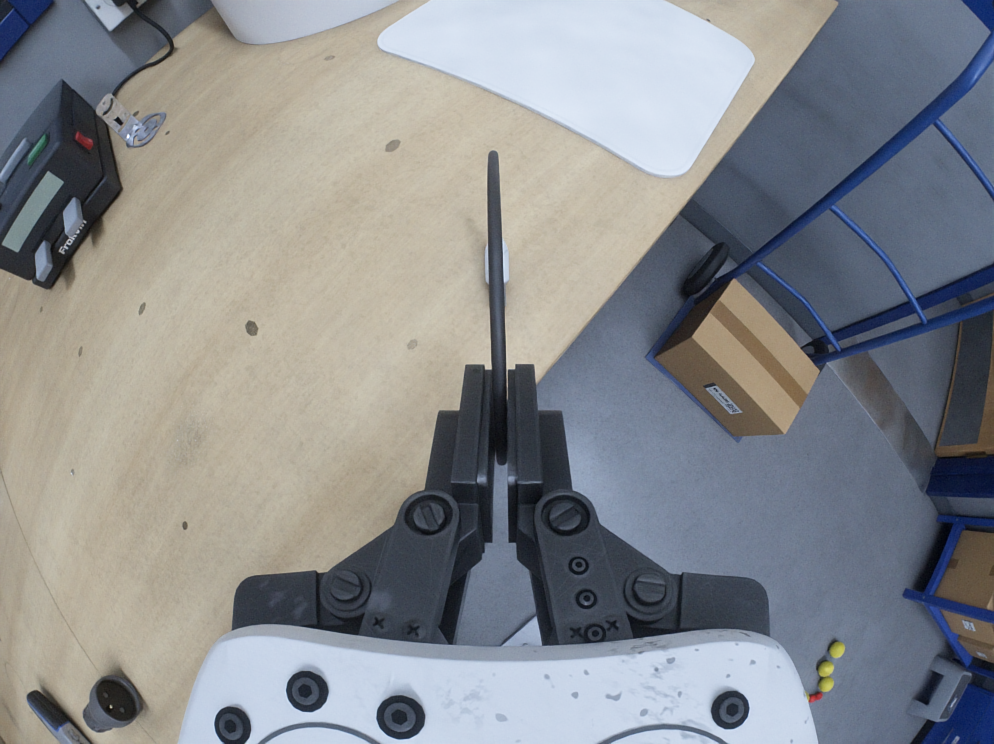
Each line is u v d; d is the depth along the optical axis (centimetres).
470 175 24.1
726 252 99.8
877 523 103.9
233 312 22.4
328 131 25.0
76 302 22.6
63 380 21.3
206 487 20.3
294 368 21.8
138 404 21.1
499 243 9.7
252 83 26.5
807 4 32.7
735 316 89.1
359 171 24.2
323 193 23.9
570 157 24.5
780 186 84.0
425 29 26.9
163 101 26.9
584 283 22.8
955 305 122.0
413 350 22.0
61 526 18.9
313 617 6.1
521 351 22.1
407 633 5.4
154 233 23.6
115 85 27.6
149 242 23.5
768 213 94.4
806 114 61.8
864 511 105.0
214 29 29.3
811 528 104.5
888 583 98.8
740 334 88.3
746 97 26.6
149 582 18.8
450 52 26.2
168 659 17.6
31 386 21.1
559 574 6.3
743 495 107.0
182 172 24.7
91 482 19.9
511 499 8.2
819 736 85.9
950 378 114.7
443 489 8.4
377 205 23.7
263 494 20.4
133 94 27.7
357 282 22.7
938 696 70.0
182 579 19.0
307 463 20.8
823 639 96.0
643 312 116.8
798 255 96.6
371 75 26.2
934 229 52.8
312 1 23.9
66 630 16.8
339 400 21.5
